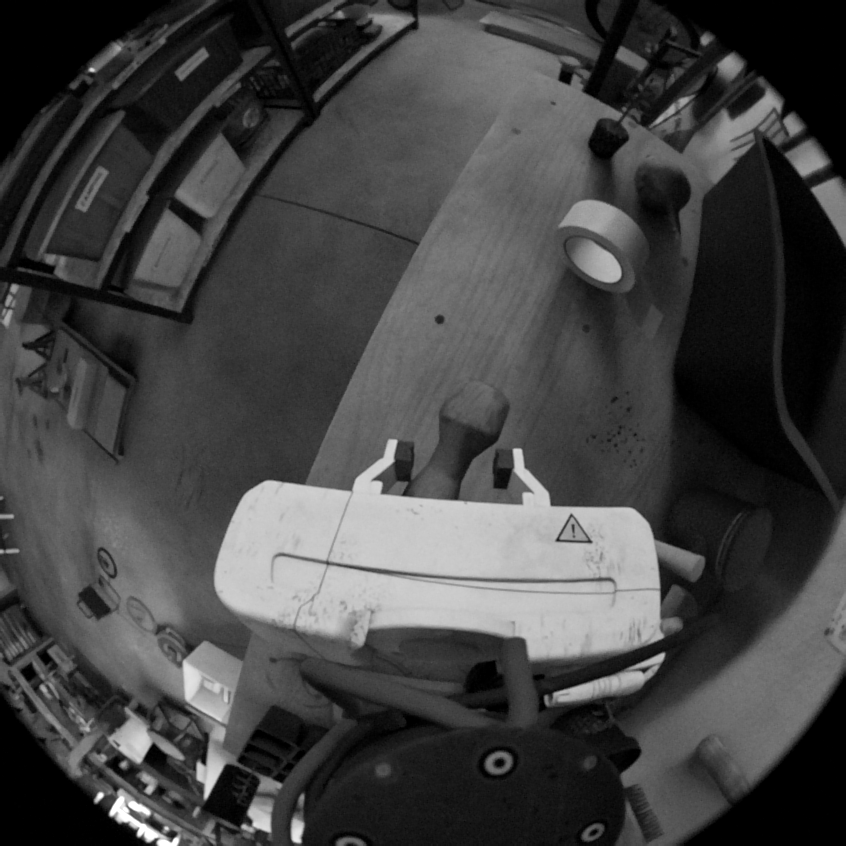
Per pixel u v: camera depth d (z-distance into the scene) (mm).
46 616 1518
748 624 252
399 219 1159
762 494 317
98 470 1301
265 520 148
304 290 1194
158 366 1238
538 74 273
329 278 1188
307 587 128
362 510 154
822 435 207
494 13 893
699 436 314
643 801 167
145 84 324
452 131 1108
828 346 202
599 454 320
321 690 65
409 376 319
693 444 315
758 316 169
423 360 318
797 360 231
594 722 307
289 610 109
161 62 315
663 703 308
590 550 136
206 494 1280
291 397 1232
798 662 125
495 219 302
